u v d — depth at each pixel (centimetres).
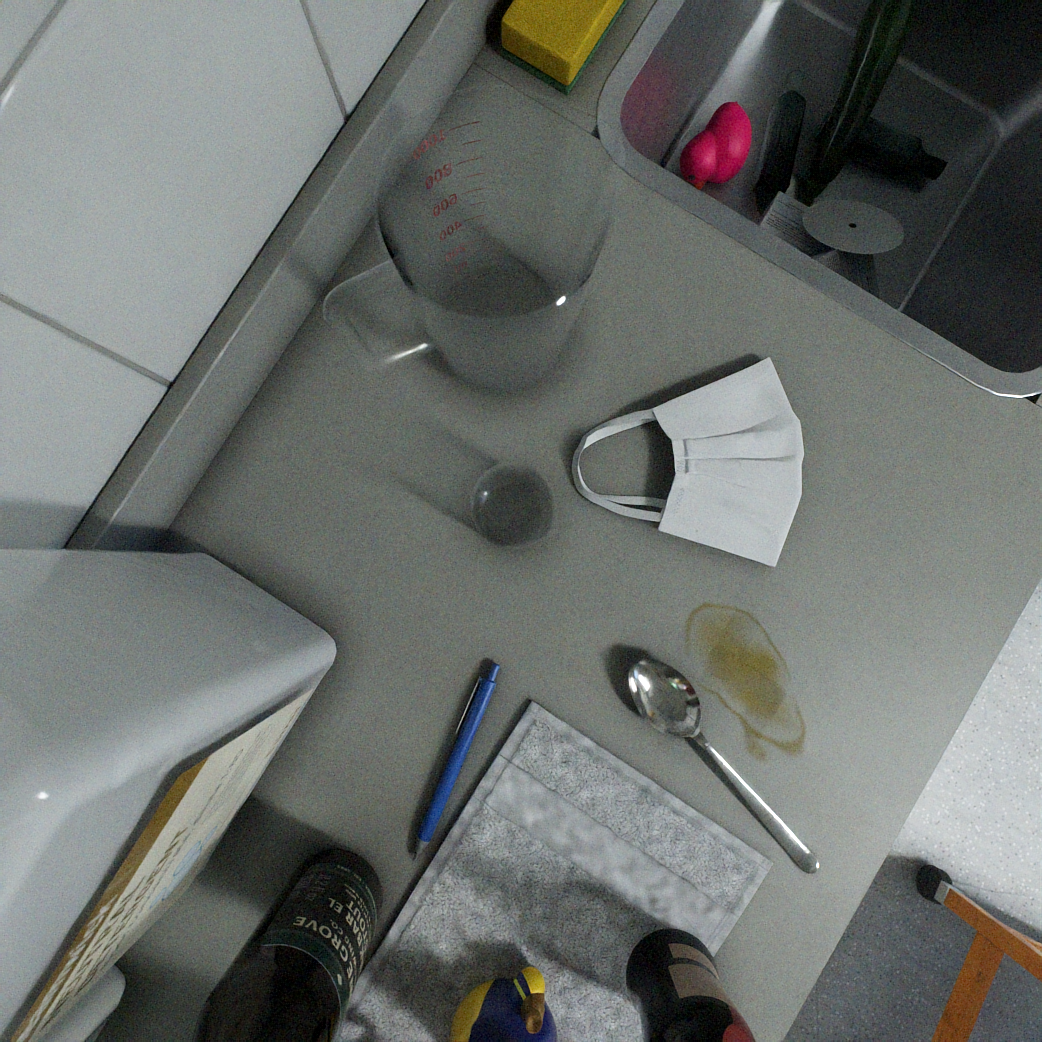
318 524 40.5
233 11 25.7
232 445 40.8
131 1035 38.5
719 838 38.8
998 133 69.7
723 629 40.0
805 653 40.0
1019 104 67.2
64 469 31.5
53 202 23.3
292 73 30.5
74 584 24.0
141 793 19.9
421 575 40.3
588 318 41.4
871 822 39.3
